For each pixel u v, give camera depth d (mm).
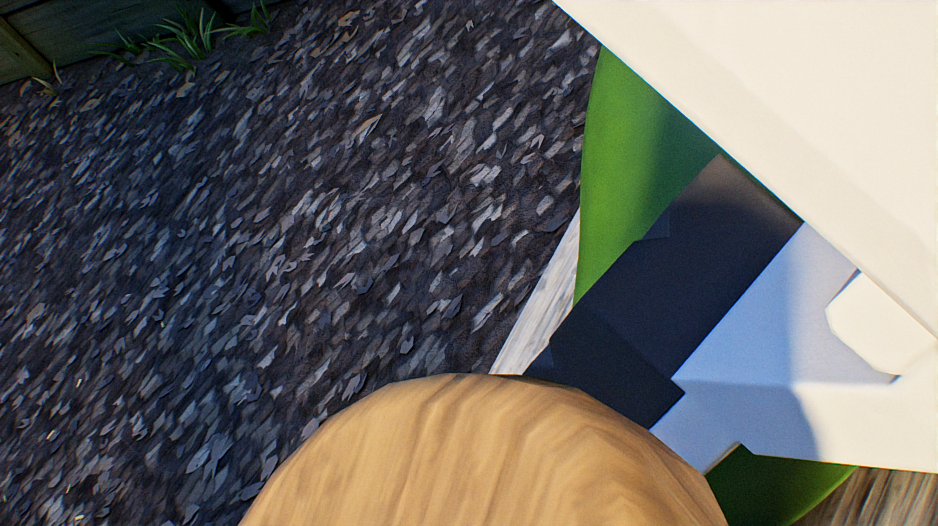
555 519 76
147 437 1787
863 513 219
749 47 72
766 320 107
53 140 2700
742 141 77
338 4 2287
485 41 1910
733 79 73
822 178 74
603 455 77
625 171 213
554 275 305
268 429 1636
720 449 109
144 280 2076
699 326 111
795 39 70
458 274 1604
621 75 216
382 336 1617
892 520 215
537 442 80
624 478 76
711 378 104
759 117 74
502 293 1533
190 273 2001
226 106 2297
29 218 2522
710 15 72
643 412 112
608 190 217
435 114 1865
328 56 2181
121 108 2586
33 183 2624
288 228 1909
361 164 1899
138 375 1904
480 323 1523
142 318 2003
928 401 90
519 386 84
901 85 67
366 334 1638
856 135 71
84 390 1972
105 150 2501
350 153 1937
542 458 79
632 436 79
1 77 3118
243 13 2512
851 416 96
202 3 2495
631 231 212
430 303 1601
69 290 2214
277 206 1968
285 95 2185
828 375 97
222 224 2037
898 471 220
